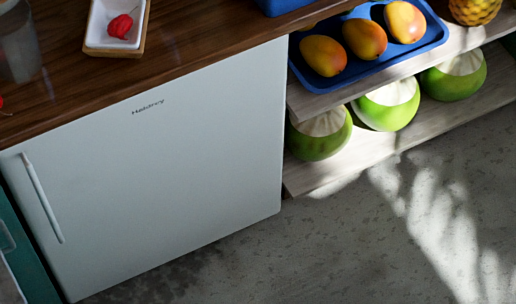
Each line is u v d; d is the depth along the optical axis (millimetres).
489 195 2565
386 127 2475
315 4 1754
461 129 2665
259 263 2470
